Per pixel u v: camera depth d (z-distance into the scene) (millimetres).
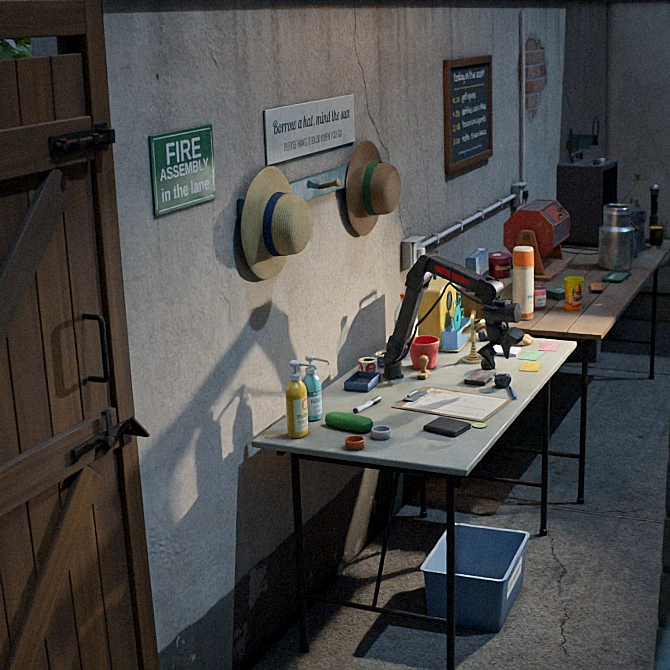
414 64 4352
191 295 3002
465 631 3622
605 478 4778
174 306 2929
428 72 4499
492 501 4602
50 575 2517
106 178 2615
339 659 3488
